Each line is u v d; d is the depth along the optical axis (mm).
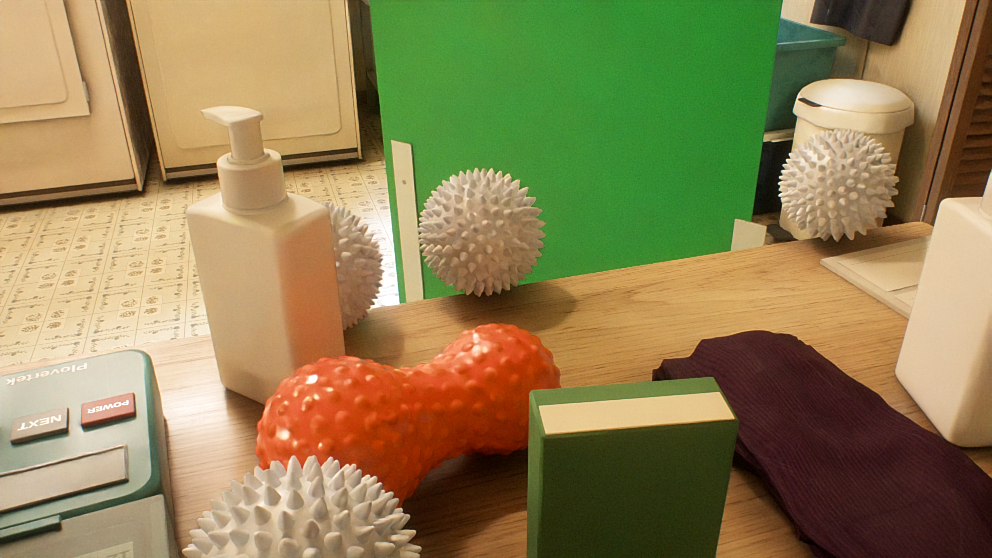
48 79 2412
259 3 2584
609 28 993
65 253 2326
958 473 376
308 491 285
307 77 2736
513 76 1103
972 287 401
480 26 1097
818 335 525
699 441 286
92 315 2018
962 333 411
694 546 312
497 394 386
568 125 1088
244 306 429
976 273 398
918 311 452
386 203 2633
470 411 384
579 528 300
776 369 435
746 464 405
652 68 985
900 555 334
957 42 1747
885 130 2092
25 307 2054
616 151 1064
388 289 2128
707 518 305
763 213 2546
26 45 2353
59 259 2292
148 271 2225
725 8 904
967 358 407
